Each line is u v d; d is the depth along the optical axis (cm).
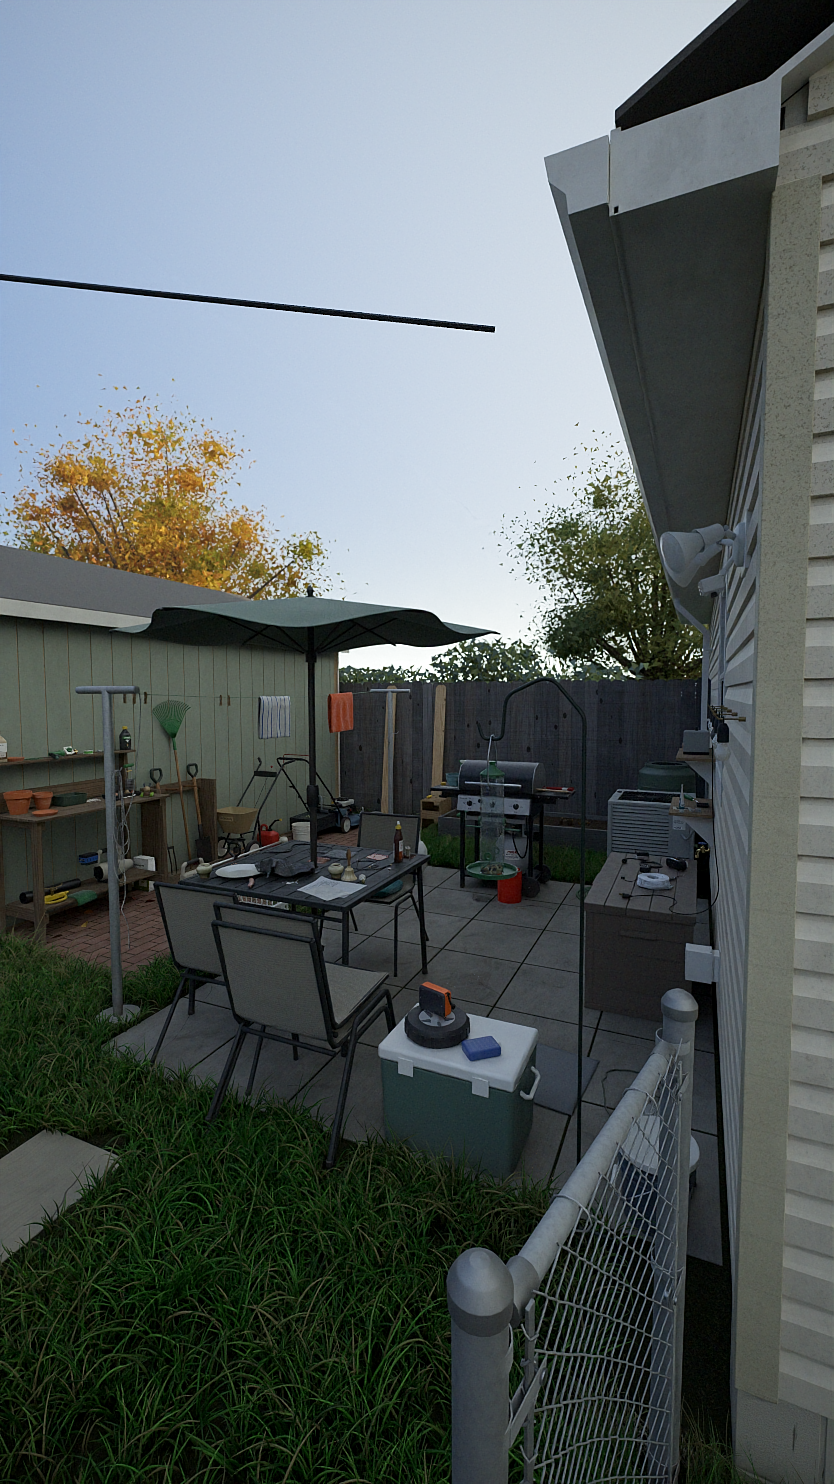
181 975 292.4
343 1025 231.3
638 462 258.3
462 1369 63.5
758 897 124.8
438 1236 195.1
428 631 366.2
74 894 455.4
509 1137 215.3
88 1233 194.6
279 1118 237.7
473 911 484.7
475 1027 245.2
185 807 603.9
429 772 810.0
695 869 392.0
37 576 526.7
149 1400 145.3
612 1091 265.5
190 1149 224.2
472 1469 63.7
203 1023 321.3
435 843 665.6
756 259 135.2
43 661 470.1
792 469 118.2
